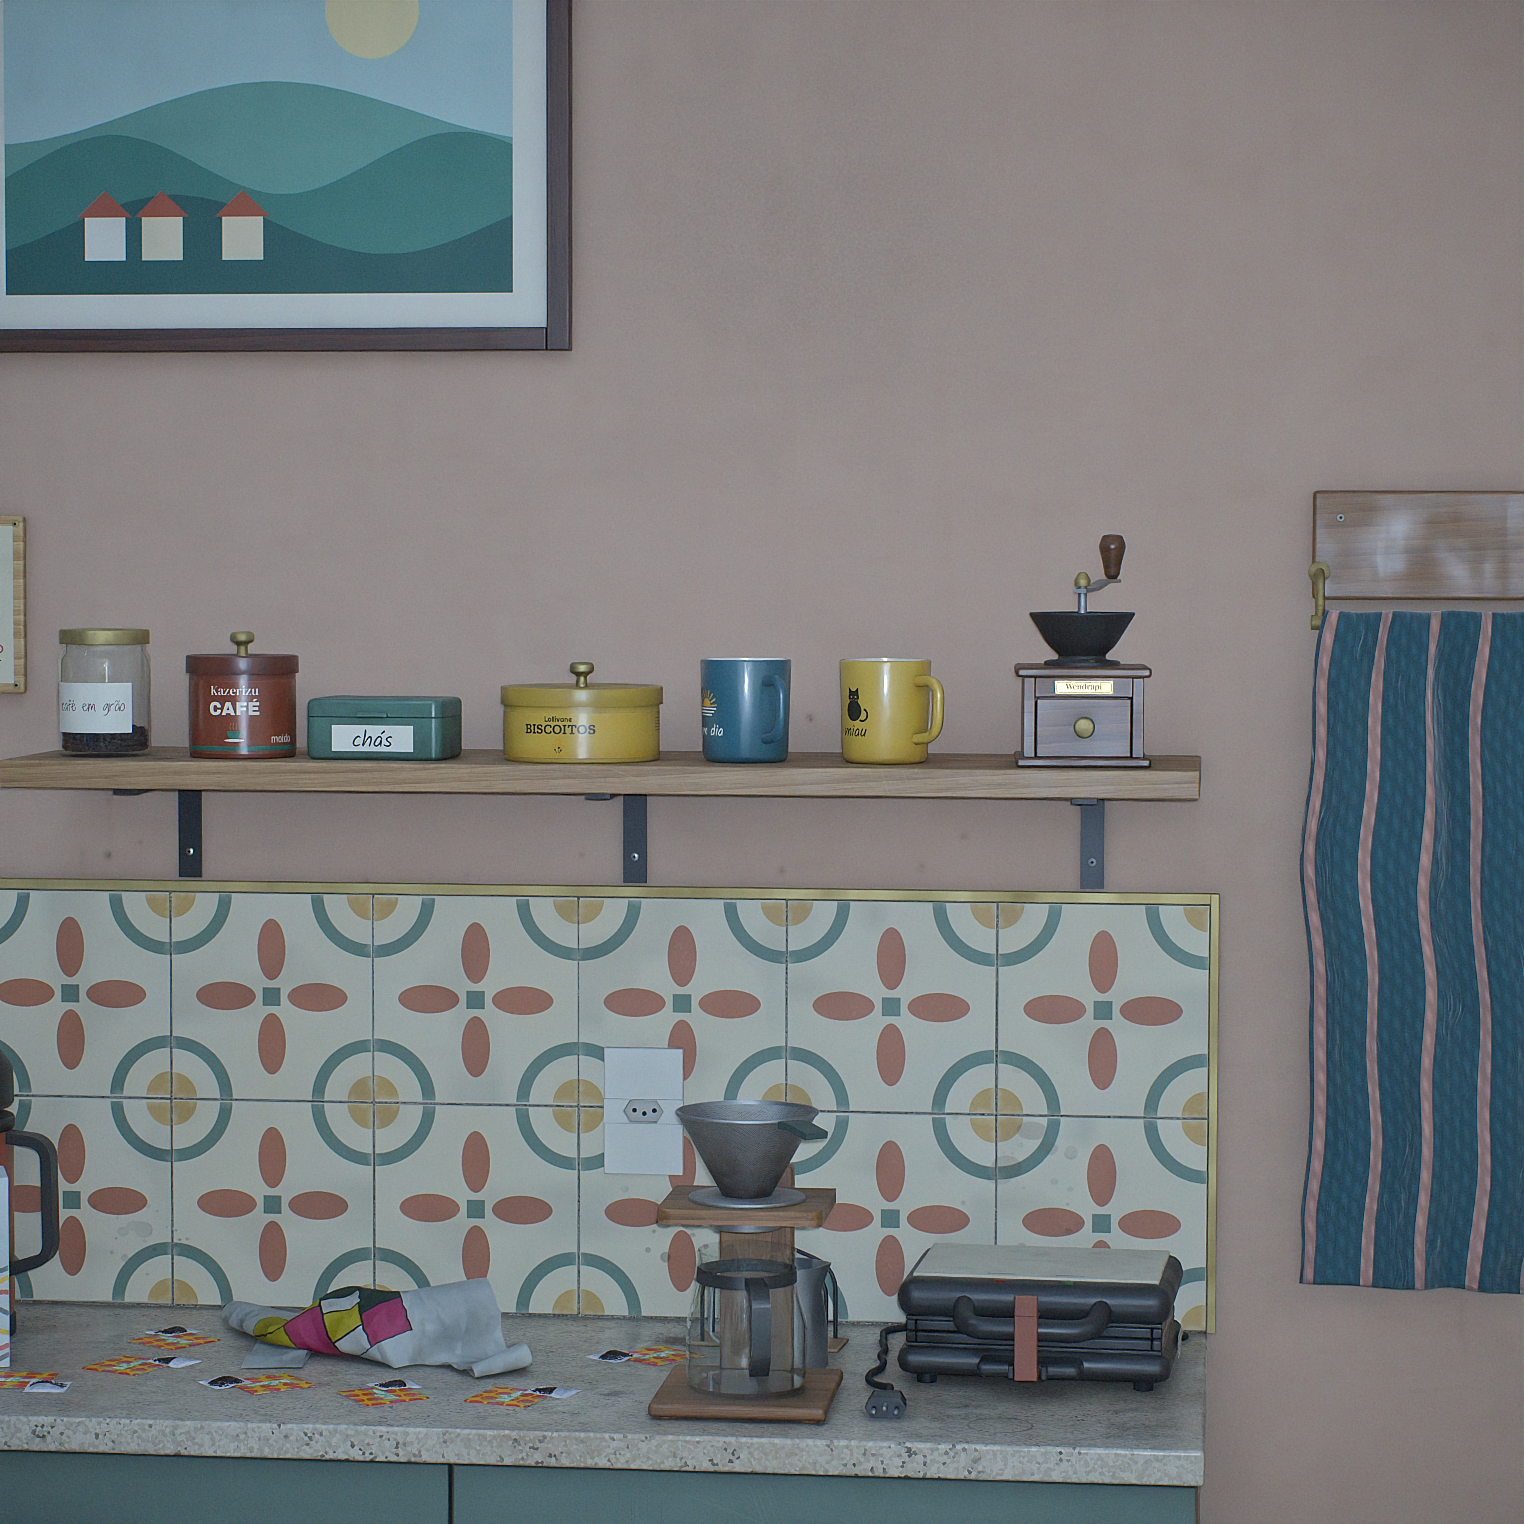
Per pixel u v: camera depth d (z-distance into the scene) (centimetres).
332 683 369.6
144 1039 372.8
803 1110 334.1
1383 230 355.8
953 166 360.0
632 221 363.8
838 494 363.0
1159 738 360.7
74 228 368.8
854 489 362.8
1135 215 358.3
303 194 366.0
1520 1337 359.9
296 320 366.8
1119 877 361.9
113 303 368.8
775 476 363.6
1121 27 357.5
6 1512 329.6
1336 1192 353.0
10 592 371.5
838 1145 365.4
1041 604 361.3
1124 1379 336.6
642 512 365.2
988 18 358.9
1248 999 361.1
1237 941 360.9
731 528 364.3
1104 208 358.6
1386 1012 352.0
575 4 363.3
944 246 360.5
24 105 368.7
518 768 342.6
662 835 366.7
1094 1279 338.5
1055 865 362.5
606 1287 368.8
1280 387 357.6
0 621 371.8
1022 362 360.3
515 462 366.4
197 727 351.3
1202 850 360.8
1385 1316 361.2
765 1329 323.4
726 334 363.4
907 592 362.7
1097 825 361.1
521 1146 368.9
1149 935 360.8
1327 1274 353.2
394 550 368.2
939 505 361.9
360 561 368.7
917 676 343.8
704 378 363.8
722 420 363.9
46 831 373.7
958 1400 334.1
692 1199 329.5
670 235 363.5
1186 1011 360.8
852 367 362.2
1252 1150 361.8
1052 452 360.4
